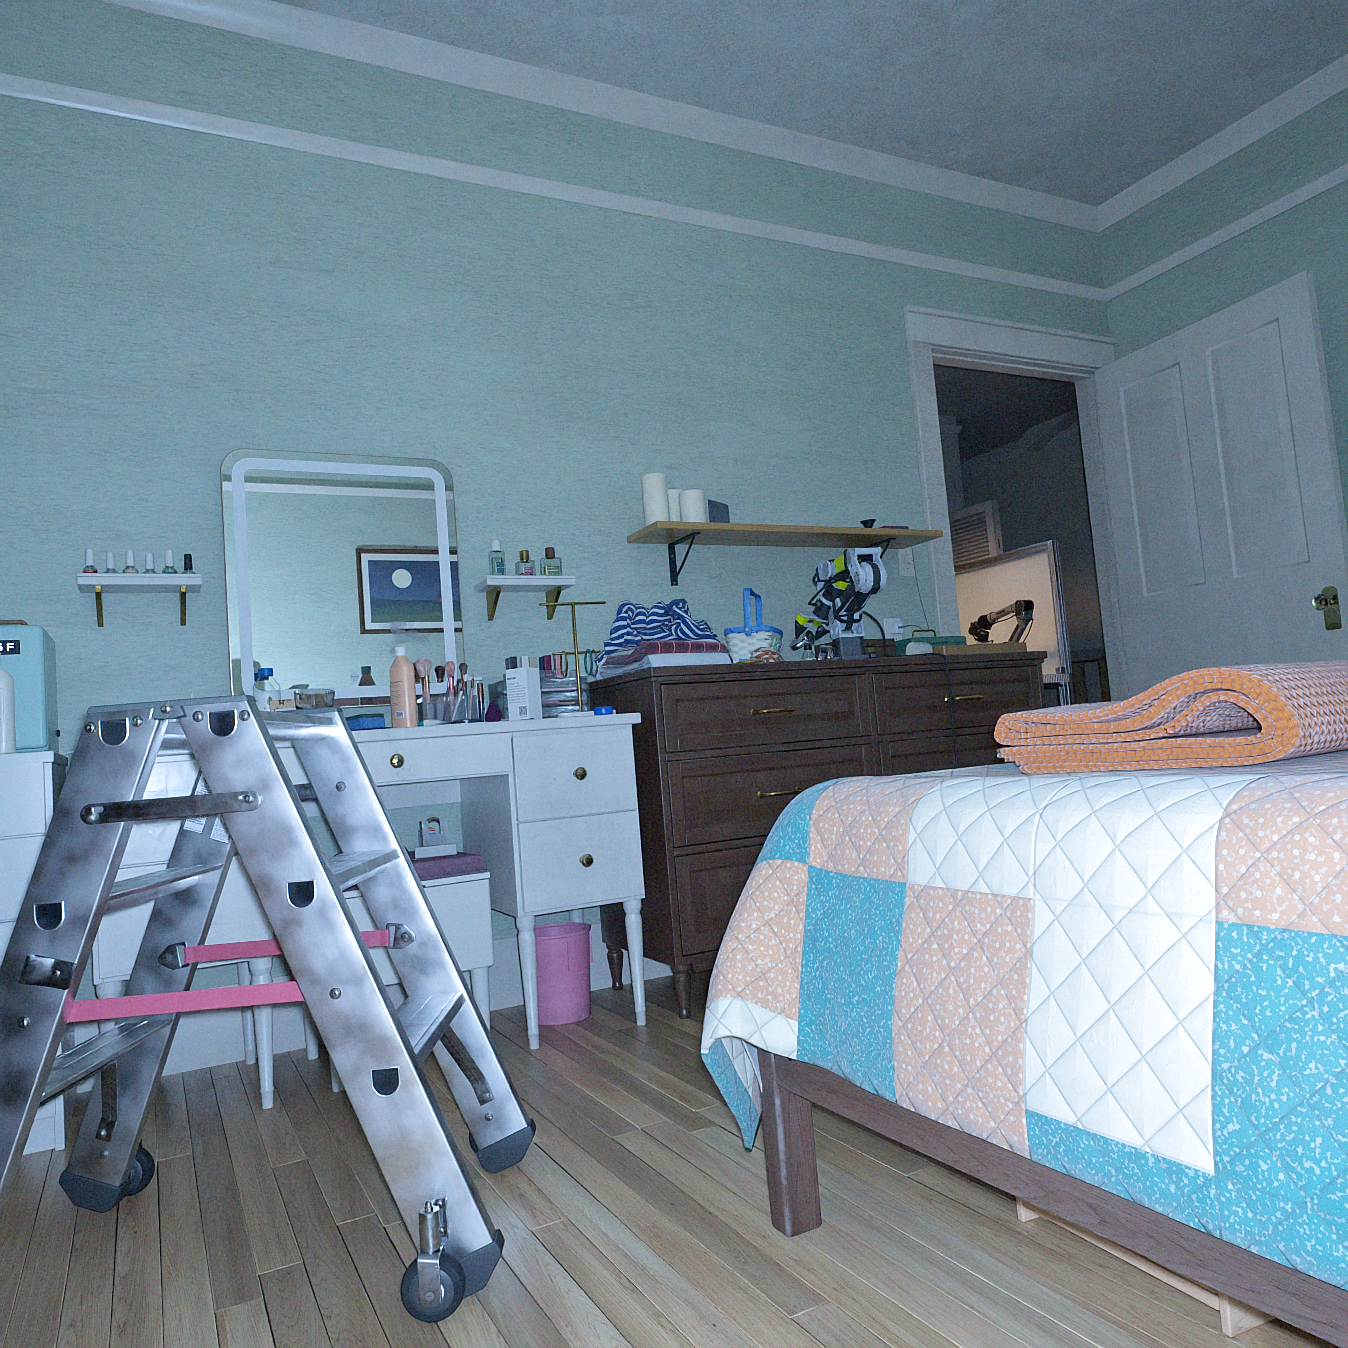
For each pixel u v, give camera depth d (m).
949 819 1.107
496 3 2.781
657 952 2.570
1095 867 0.924
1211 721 1.156
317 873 1.301
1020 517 7.575
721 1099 1.911
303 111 2.773
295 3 2.722
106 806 1.293
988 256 3.934
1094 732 1.215
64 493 2.416
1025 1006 0.966
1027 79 3.302
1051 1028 0.933
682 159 3.328
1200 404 3.701
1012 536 7.651
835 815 1.288
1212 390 3.658
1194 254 3.852
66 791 1.297
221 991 1.316
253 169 2.696
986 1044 0.998
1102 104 3.471
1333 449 3.287
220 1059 2.428
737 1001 1.259
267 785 1.307
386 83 2.890
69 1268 1.444
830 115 3.408
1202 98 3.484
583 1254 1.363
